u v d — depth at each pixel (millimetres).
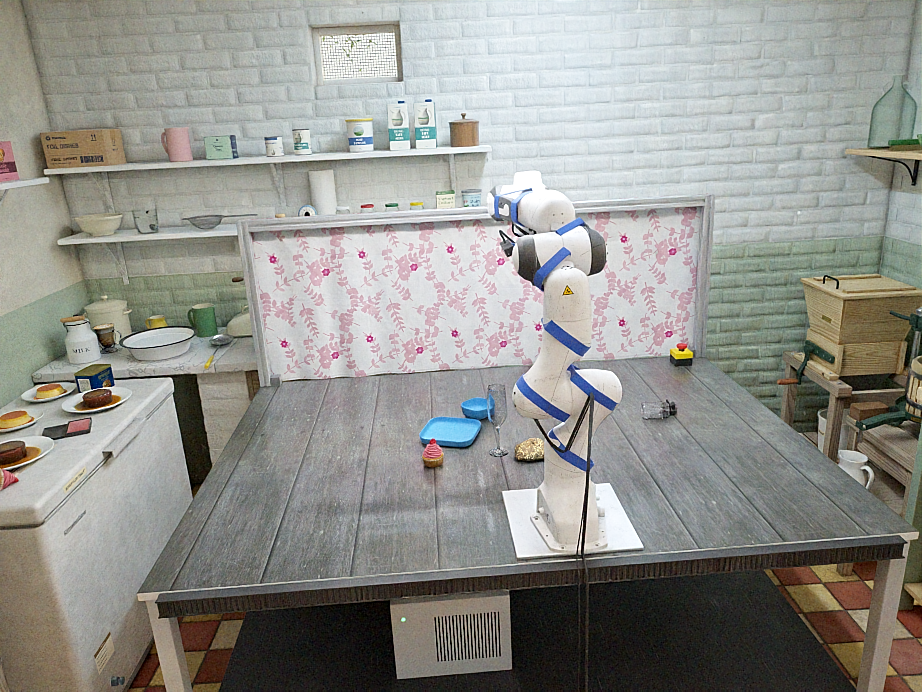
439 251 2645
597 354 2814
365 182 3184
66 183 3145
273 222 2520
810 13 3020
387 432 2254
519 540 1625
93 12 2931
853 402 2985
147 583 1553
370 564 1580
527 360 2800
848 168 3234
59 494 1918
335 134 3116
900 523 1631
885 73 3110
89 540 2070
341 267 2637
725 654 2013
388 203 3048
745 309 3433
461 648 1962
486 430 2232
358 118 3096
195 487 3597
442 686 1950
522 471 1961
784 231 3317
